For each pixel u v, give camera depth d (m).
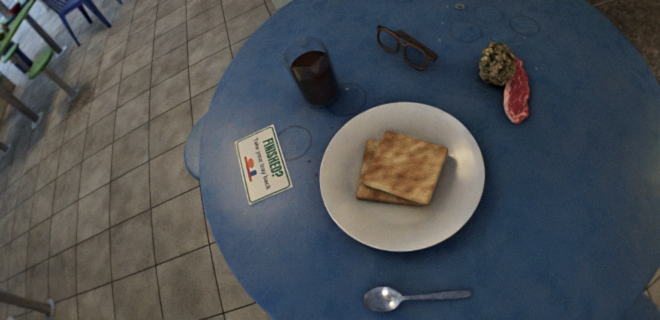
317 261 0.452
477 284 0.383
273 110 0.601
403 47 0.597
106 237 1.532
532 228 0.394
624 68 0.455
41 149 2.153
